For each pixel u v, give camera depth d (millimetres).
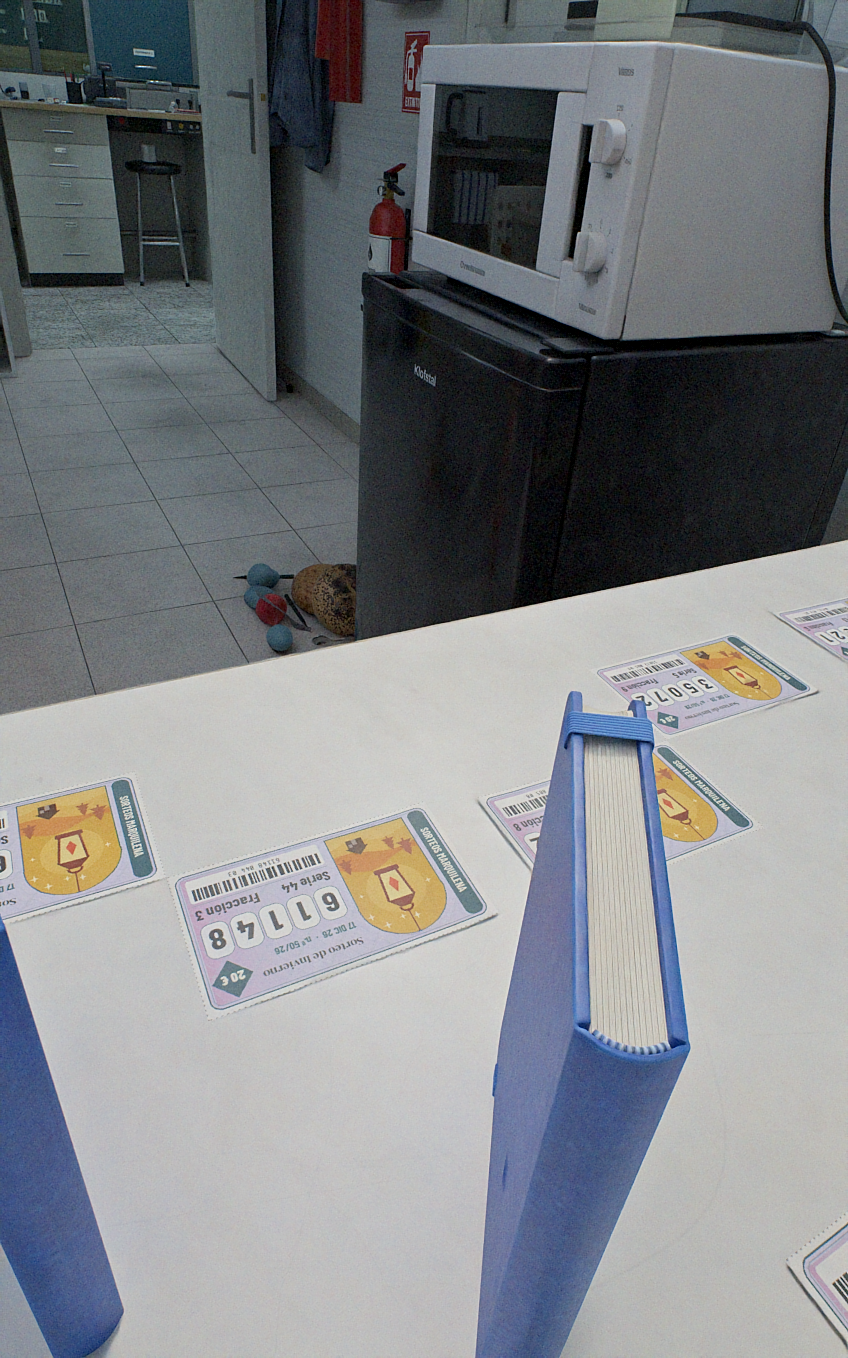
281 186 3328
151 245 5564
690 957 304
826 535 1424
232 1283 211
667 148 824
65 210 4788
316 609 1977
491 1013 279
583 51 847
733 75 817
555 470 956
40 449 2852
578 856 145
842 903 331
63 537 2329
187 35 5064
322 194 2992
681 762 396
